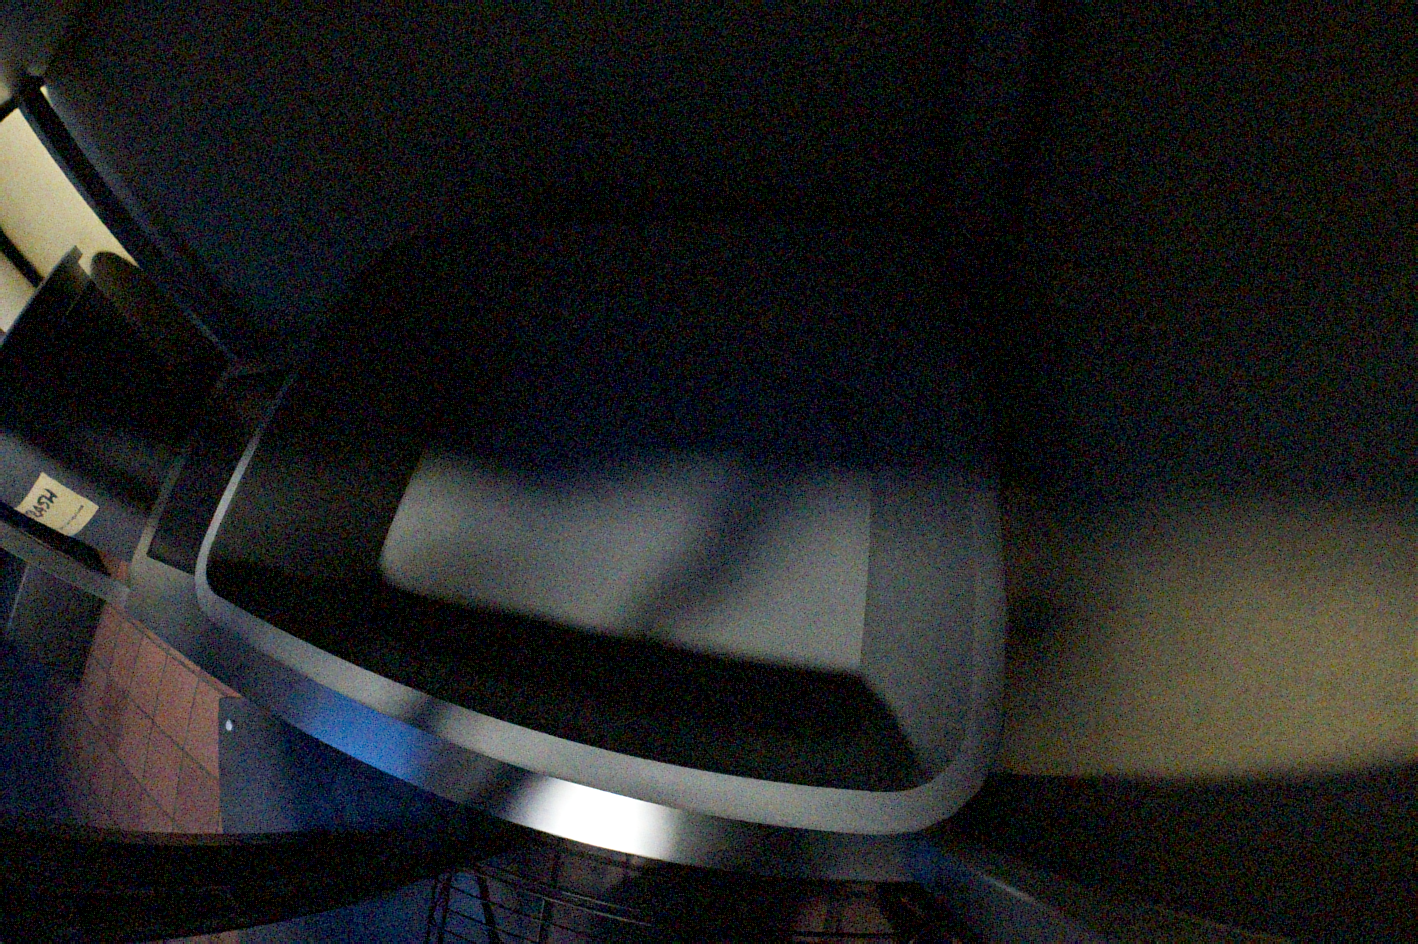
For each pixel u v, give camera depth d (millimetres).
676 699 362
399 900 432
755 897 428
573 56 337
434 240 408
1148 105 148
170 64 256
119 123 297
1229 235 119
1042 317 317
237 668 413
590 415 500
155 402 619
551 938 418
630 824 323
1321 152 57
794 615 382
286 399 340
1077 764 211
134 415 565
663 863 458
